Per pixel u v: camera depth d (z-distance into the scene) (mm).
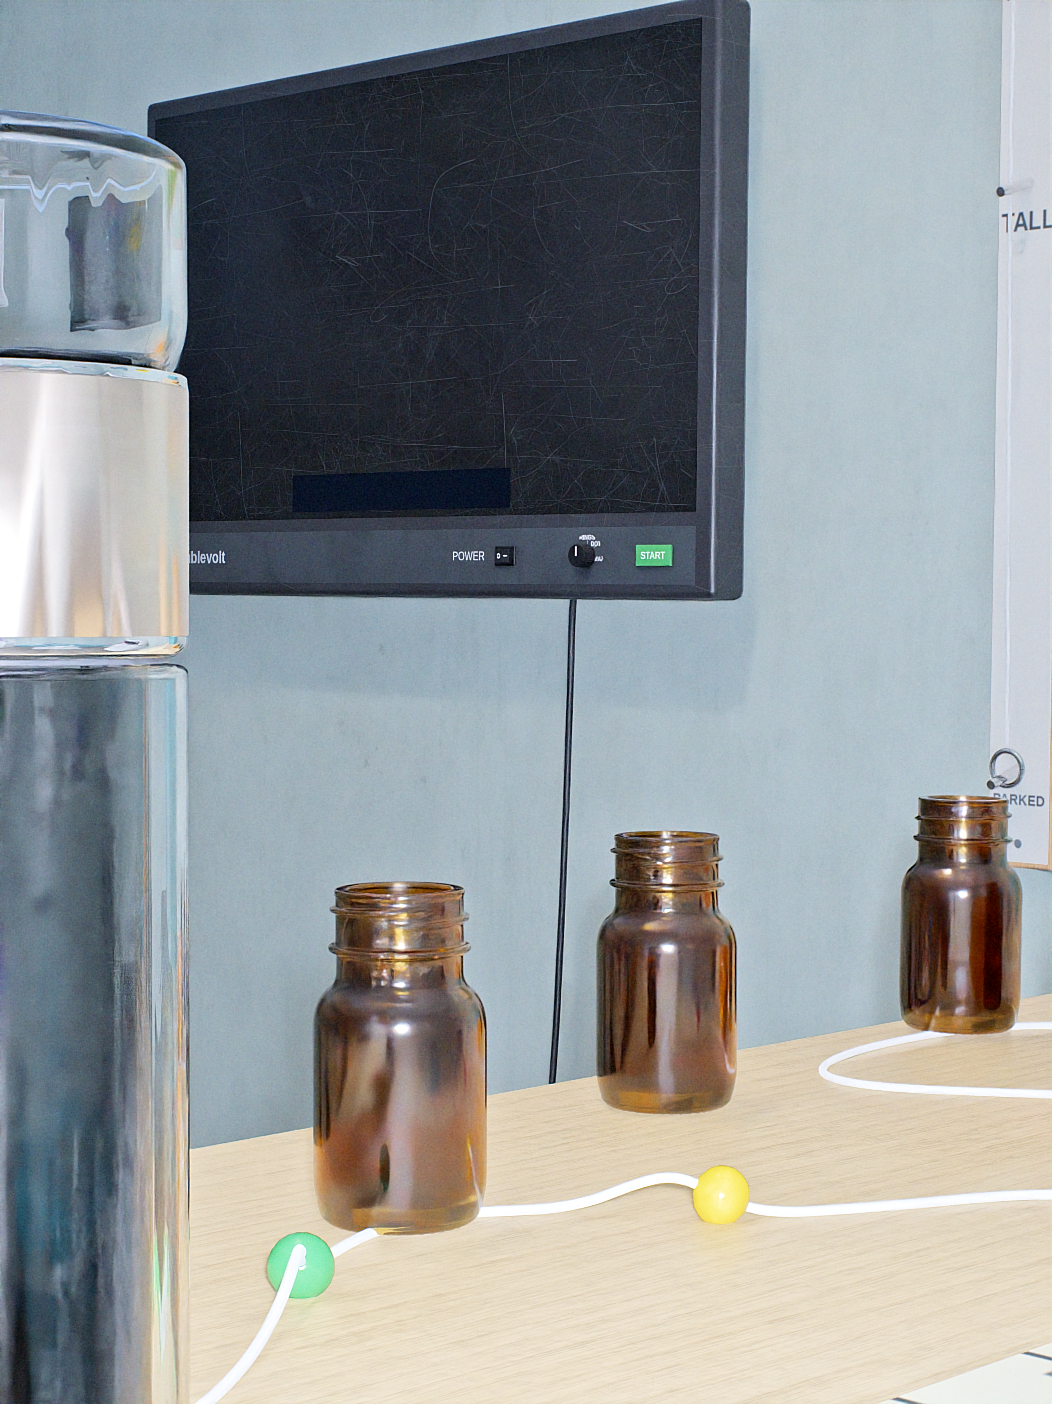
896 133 2205
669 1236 722
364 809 2678
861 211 2232
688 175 2262
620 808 2437
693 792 2376
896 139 2205
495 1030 2556
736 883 2344
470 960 2578
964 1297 662
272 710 2773
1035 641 2102
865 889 2246
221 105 2688
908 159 2197
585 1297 659
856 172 2234
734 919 2346
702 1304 653
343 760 2698
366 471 2551
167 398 408
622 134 2313
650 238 2293
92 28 2957
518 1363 602
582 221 2348
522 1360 604
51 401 390
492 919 2556
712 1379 591
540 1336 624
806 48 2268
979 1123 882
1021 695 2112
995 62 2136
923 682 2200
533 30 2387
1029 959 2134
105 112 2944
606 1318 640
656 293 2290
